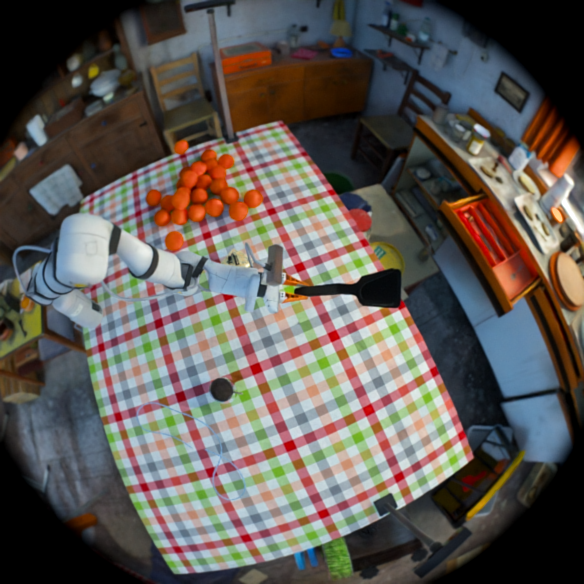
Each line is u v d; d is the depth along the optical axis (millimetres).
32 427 1362
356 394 772
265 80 1720
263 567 1109
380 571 1061
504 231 1111
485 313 1385
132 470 668
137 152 1842
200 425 738
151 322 854
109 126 1507
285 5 1445
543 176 1057
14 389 1419
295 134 2374
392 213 1508
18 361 1274
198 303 879
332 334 840
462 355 1613
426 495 1275
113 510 1202
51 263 422
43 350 1269
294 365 807
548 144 869
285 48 1726
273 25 1615
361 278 678
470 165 1117
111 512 1193
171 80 1733
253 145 1154
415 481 659
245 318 860
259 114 2030
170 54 1538
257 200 971
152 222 1003
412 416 740
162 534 584
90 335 833
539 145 966
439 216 1084
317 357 815
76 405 1476
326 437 727
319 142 2328
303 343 831
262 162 1109
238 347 827
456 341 1650
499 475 1124
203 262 659
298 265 926
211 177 1033
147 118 1626
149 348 822
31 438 1324
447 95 1355
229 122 1078
